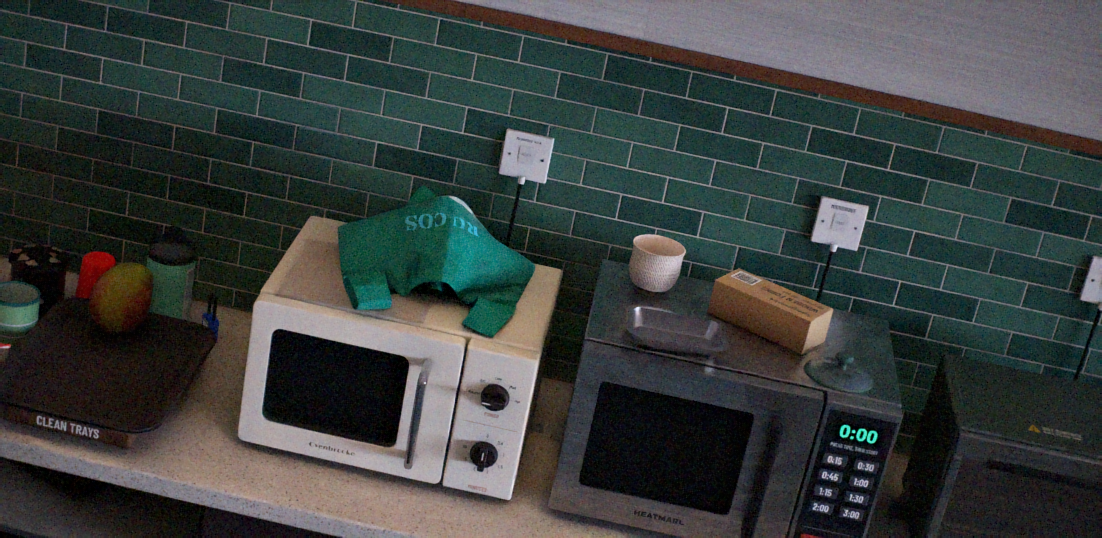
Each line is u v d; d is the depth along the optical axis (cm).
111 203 324.8
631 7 300.6
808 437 271.0
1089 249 306.1
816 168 306.5
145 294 299.6
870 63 299.3
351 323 272.9
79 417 271.6
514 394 274.3
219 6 307.9
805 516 276.2
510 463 279.0
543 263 319.2
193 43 311.1
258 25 308.5
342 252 289.4
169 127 317.7
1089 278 306.9
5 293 298.9
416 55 307.2
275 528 277.8
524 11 303.0
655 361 269.9
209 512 278.2
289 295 276.1
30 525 288.4
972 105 299.9
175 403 282.8
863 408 268.1
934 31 295.9
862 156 304.7
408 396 276.6
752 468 274.1
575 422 274.6
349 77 310.2
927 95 300.2
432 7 303.2
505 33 303.9
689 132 306.7
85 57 314.5
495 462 278.7
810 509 275.1
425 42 306.1
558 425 311.4
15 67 316.8
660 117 306.3
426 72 308.2
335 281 284.1
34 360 288.9
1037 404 286.7
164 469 273.7
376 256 287.2
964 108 300.3
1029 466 272.9
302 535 277.7
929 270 311.1
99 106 317.8
